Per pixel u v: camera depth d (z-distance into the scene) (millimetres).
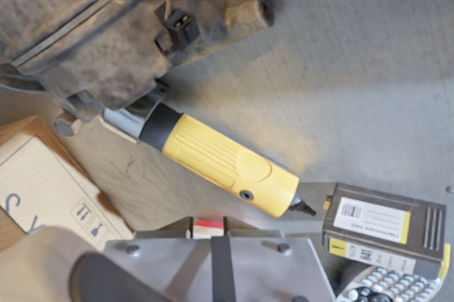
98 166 503
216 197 446
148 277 173
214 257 182
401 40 265
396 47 269
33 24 205
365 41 275
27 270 84
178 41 213
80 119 250
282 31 294
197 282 170
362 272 381
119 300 96
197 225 476
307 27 285
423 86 278
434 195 328
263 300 161
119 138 452
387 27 264
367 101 301
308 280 173
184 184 455
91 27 202
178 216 500
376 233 315
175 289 166
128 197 520
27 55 214
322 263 439
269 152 372
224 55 327
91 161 503
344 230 320
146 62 217
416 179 325
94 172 516
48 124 491
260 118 352
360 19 268
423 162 313
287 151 362
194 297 162
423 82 276
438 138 296
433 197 329
